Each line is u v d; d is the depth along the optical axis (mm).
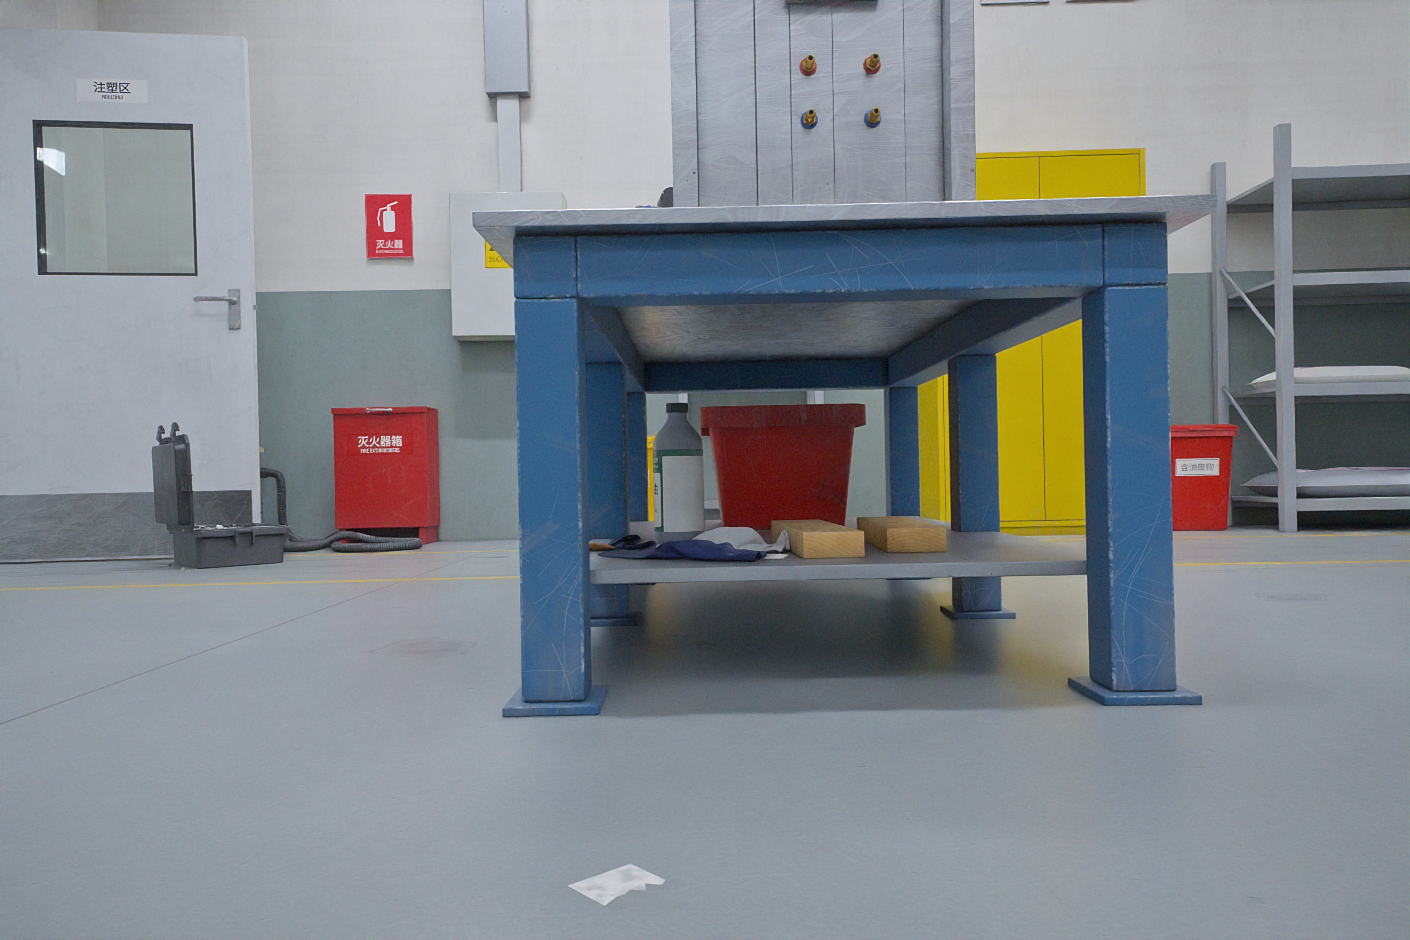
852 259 1250
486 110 4750
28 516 3926
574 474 1249
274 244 4748
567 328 1249
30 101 3933
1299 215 4754
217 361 3990
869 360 2690
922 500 4625
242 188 4001
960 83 1380
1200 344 4752
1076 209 1210
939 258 1250
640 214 1210
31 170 3932
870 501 4749
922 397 4583
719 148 1420
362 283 4748
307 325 4747
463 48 4750
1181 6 4754
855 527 2197
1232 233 4753
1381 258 4754
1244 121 4754
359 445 4525
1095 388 1284
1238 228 4754
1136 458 1250
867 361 2690
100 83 3955
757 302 1313
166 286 3974
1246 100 4754
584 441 1296
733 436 2155
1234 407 4752
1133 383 1250
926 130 1420
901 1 1420
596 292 1250
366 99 4749
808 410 2130
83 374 3946
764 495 2169
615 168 4750
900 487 2690
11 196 3926
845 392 4749
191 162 3985
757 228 1242
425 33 4750
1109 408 1251
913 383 2596
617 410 1969
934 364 2162
